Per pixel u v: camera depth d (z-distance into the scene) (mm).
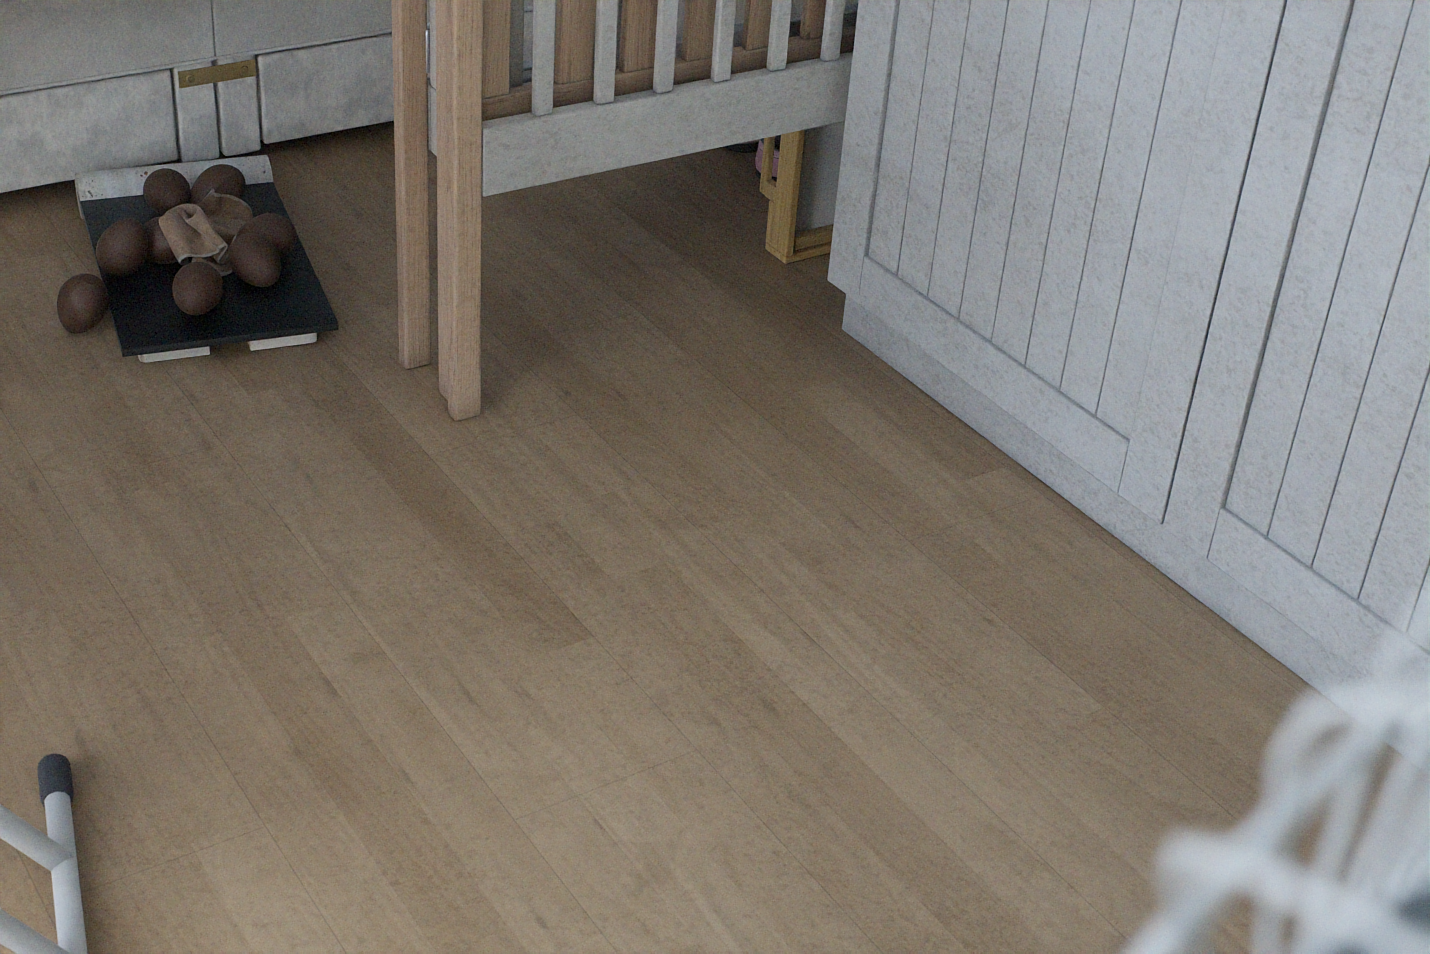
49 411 2256
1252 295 1877
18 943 1515
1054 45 2027
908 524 2185
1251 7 1788
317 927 1640
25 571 2009
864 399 2400
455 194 2135
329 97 2825
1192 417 1988
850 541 2151
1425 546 1786
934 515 2203
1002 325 2214
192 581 2014
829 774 1838
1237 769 1883
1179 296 1959
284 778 1784
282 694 1879
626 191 2833
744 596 2056
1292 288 1841
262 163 2696
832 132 2640
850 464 2278
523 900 1680
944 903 1711
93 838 1706
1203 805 1837
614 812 1776
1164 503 2056
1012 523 2201
